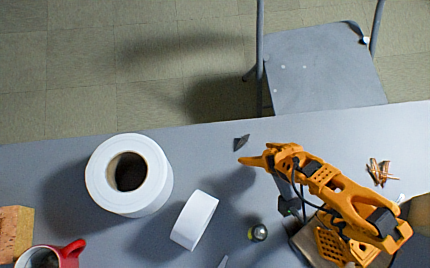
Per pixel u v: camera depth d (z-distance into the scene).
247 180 0.806
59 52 1.726
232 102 1.662
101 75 1.694
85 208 0.784
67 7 1.802
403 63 1.733
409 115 0.859
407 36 1.778
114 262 0.751
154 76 1.697
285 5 1.825
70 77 1.688
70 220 0.776
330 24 1.264
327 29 1.258
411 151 0.832
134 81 1.687
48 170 0.808
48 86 1.673
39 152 0.820
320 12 1.815
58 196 0.791
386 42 1.767
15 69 1.696
